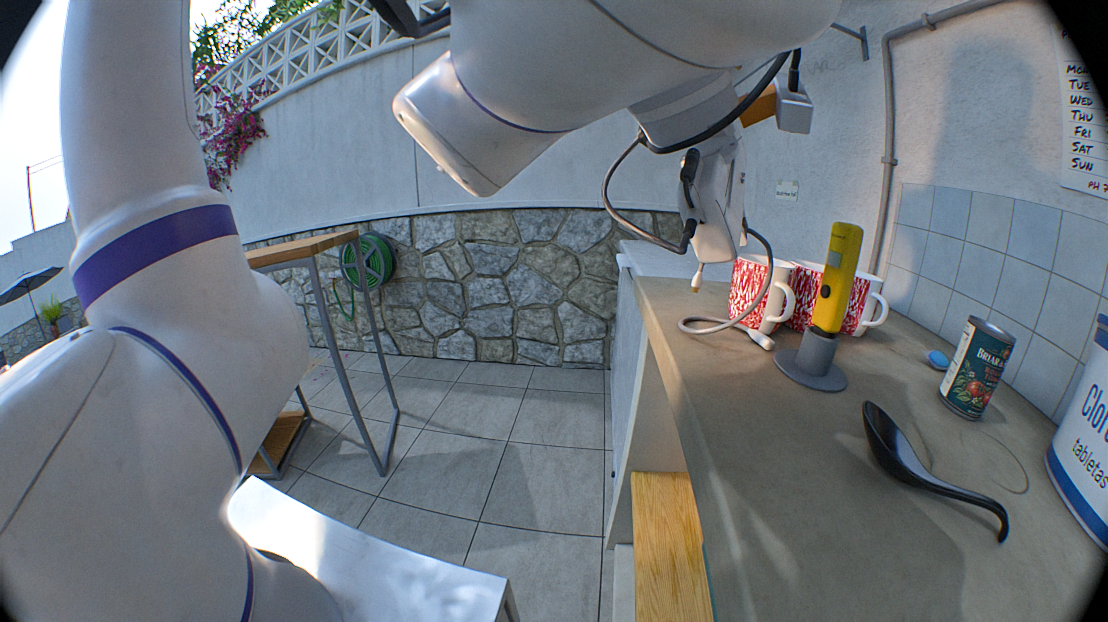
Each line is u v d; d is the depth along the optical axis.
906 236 0.413
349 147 1.621
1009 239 0.154
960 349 0.165
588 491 1.167
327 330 0.898
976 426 0.138
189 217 0.126
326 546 0.245
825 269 0.237
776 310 0.331
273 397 0.207
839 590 0.085
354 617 0.185
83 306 0.074
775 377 0.265
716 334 0.359
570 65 0.068
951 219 0.280
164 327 0.115
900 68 0.279
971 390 0.146
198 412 0.118
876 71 0.354
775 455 0.177
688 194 0.205
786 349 0.310
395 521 1.007
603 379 1.916
